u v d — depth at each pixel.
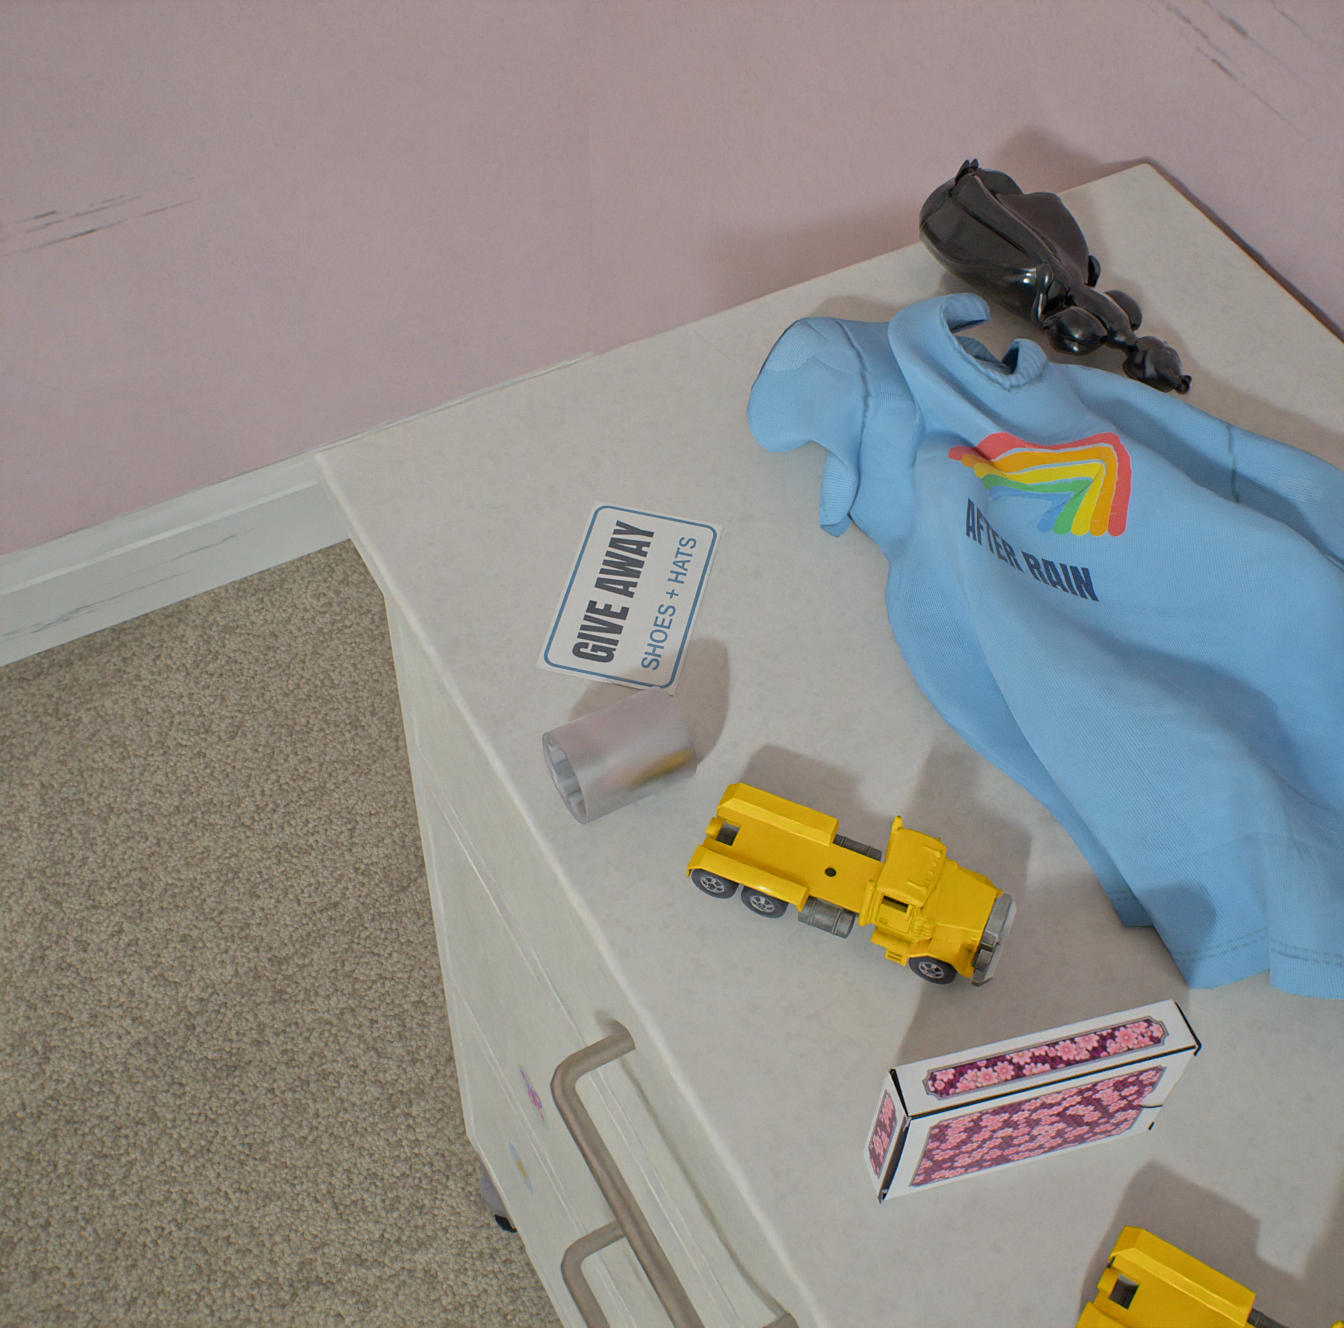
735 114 1.339
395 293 1.623
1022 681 0.659
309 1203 1.401
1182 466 0.745
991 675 0.693
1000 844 0.663
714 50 1.331
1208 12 0.865
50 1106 1.439
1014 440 0.703
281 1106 1.448
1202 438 0.743
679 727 0.647
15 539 1.611
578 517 0.750
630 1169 0.829
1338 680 0.678
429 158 1.532
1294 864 0.611
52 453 1.561
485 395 0.791
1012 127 1.039
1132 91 0.935
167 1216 1.390
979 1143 0.558
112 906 1.549
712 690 0.699
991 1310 0.560
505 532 0.744
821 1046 0.611
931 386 0.714
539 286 1.706
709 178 1.419
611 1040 0.721
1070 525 0.711
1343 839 0.648
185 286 1.502
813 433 0.734
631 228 1.598
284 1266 1.371
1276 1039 0.620
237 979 1.513
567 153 1.604
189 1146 1.424
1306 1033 0.622
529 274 1.688
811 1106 0.598
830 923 0.622
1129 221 0.880
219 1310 1.349
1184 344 0.829
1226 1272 0.571
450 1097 1.458
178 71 1.355
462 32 1.456
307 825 1.606
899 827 0.616
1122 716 0.648
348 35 1.406
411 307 1.645
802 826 0.638
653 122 1.473
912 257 0.858
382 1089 1.460
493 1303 1.361
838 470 0.737
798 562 0.740
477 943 0.974
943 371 0.730
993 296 0.824
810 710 0.696
